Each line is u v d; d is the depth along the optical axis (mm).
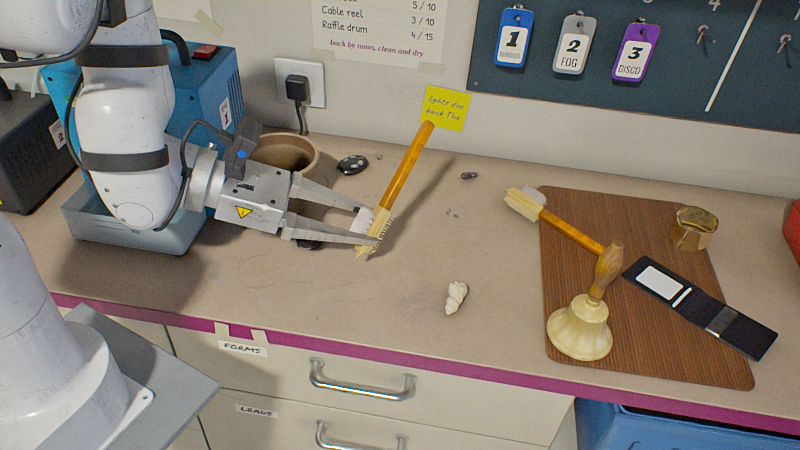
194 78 722
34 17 421
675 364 697
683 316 751
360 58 923
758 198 960
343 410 855
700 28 791
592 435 956
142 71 555
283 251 810
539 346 711
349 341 702
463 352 698
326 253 811
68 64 731
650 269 810
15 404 489
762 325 740
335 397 832
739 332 729
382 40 896
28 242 797
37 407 498
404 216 879
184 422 580
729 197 957
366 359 715
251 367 815
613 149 957
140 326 792
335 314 731
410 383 753
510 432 815
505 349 705
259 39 931
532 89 896
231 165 655
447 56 896
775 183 949
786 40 776
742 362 704
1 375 460
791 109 848
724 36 795
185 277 764
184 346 807
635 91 870
